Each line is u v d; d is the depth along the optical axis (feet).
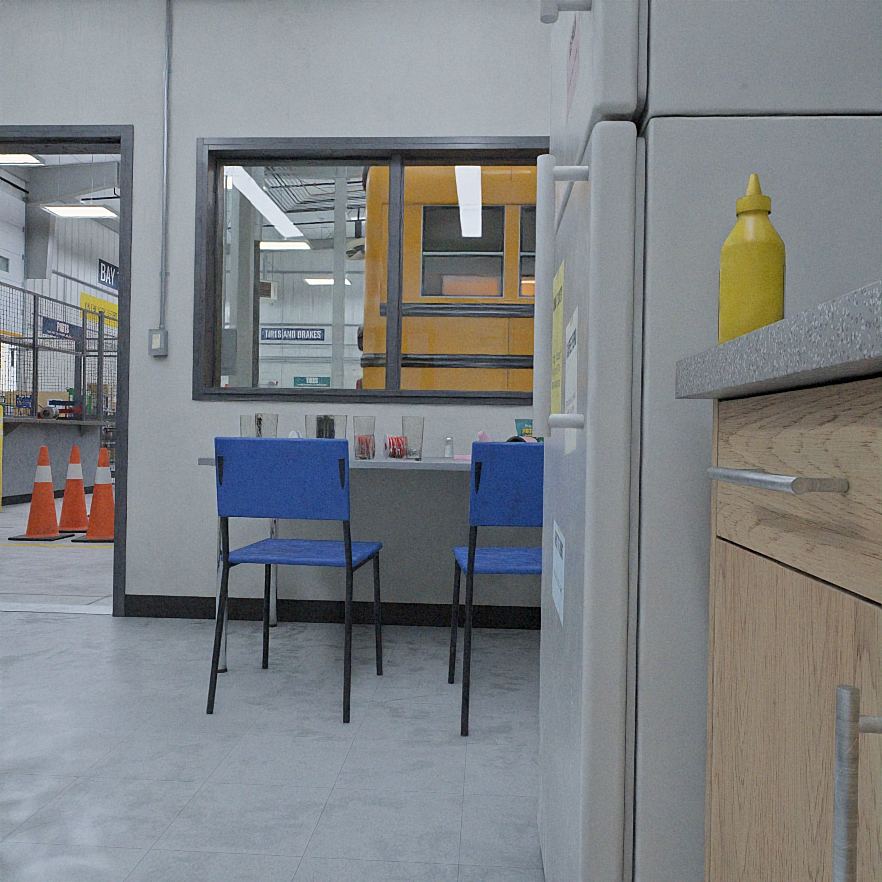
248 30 11.487
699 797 2.977
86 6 11.631
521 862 5.055
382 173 18.838
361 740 7.033
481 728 7.377
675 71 2.984
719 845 2.640
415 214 18.714
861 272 2.943
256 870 4.907
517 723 7.523
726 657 2.601
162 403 11.560
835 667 1.797
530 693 8.418
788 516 2.091
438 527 11.319
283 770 6.375
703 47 2.978
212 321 11.792
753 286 2.536
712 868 2.714
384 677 8.885
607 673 2.998
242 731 7.195
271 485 7.541
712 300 2.975
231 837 5.302
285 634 10.718
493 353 18.615
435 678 8.882
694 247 2.979
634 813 3.039
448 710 7.847
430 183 18.715
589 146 3.109
